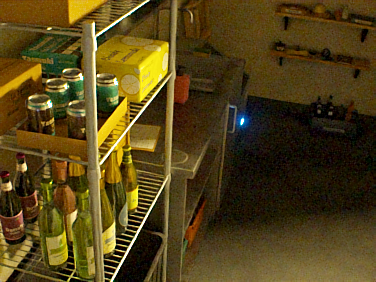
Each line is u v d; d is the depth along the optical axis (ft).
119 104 4.755
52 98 4.286
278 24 13.865
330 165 12.472
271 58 14.386
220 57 10.161
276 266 9.210
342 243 9.862
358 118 13.815
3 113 4.181
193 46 11.445
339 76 14.122
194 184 8.383
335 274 9.074
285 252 9.563
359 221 10.517
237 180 11.657
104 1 4.108
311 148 13.171
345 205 11.007
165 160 6.317
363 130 14.282
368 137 13.920
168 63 5.694
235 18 14.090
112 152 4.929
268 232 10.070
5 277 6.033
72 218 4.962
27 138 4.055
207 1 13.404
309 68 14.240
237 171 11.993
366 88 14.079
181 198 6.695
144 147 6.836
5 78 4.253
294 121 14.497
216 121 7.670
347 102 14.425
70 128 3.966
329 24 13.499
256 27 14.064
